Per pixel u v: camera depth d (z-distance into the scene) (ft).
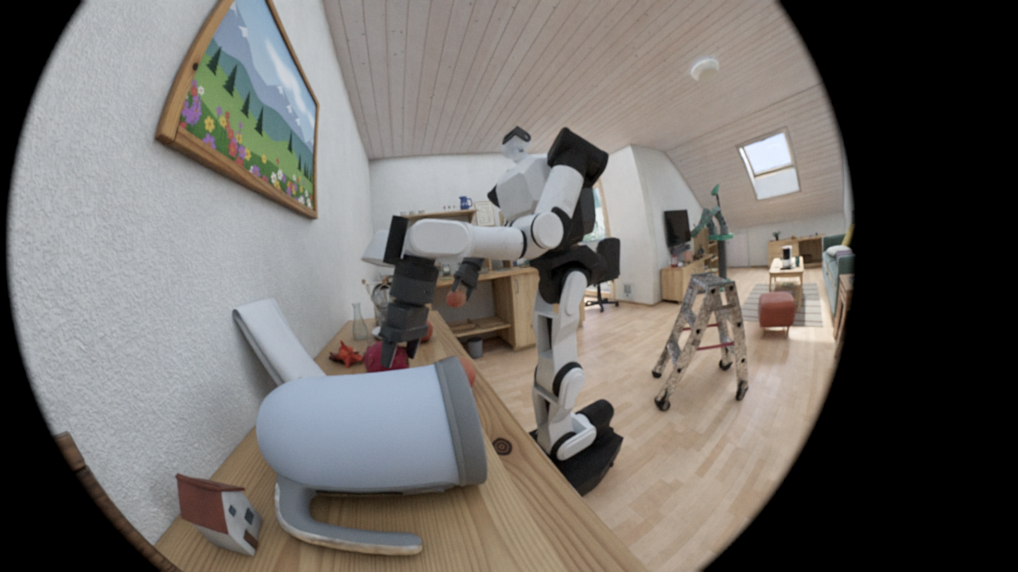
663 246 8.593
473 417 0.552
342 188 4.392
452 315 9.451
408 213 9.531
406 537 0.332
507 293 8.169
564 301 2.251
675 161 9.029
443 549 0.321
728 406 1.429
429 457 0.502
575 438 2.166
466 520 0.435
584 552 0.180
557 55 4.087
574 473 1.924
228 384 0.840
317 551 0.262
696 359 3.416
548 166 2.125
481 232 1.594
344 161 4.691
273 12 1.111
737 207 6.802
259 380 1.129
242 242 1.240
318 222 2.854
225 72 0.842
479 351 7.923
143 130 0.420
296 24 1.724
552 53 4.046
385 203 9.456
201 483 0.231
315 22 2.287
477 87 5.544
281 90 1.627
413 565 0.259
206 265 0.883
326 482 0.455
